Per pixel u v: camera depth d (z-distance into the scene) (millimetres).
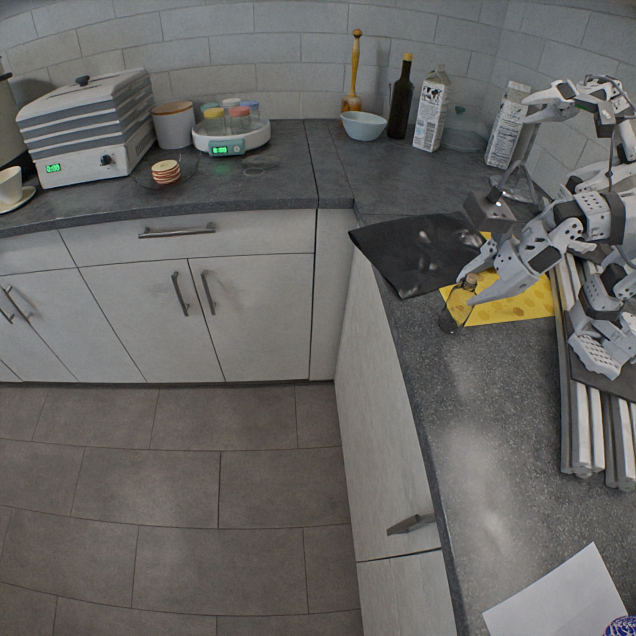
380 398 651
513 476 338
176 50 881
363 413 809
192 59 912
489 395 410
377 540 660
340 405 1188
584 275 562
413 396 419
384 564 597
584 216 281
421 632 378
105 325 1022
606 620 217
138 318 1009
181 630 812
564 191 523
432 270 563
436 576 356
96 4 716
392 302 516
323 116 1111
